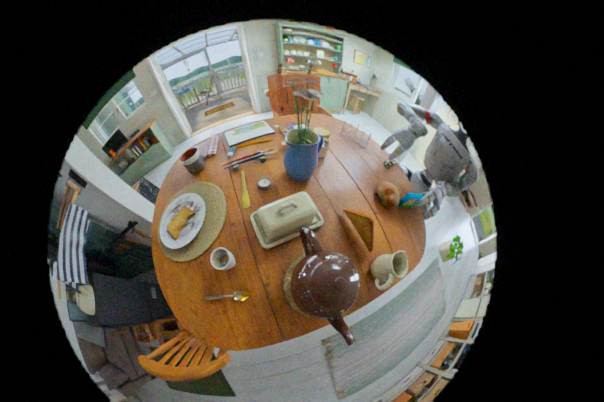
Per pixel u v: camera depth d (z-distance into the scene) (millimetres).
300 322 320
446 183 225
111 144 785
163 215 415
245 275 364
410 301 883
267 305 339
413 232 353
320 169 440
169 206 423
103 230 389
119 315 452
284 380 830
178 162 531
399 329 824
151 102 778
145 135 1213
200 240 397
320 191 415
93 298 289
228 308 343
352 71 860
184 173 497
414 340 736
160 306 887
